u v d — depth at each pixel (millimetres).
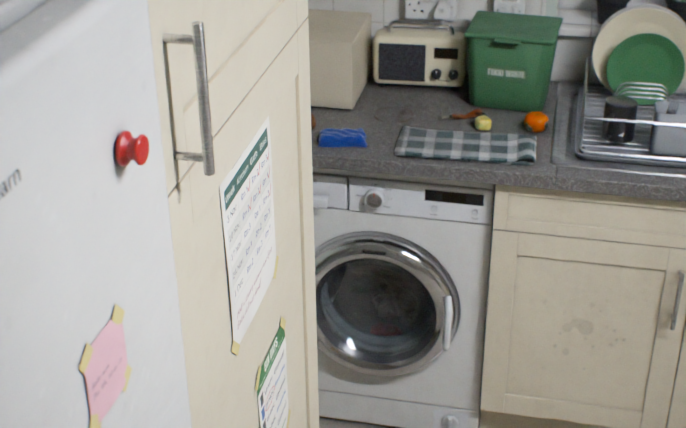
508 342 2766
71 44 768
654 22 2714
